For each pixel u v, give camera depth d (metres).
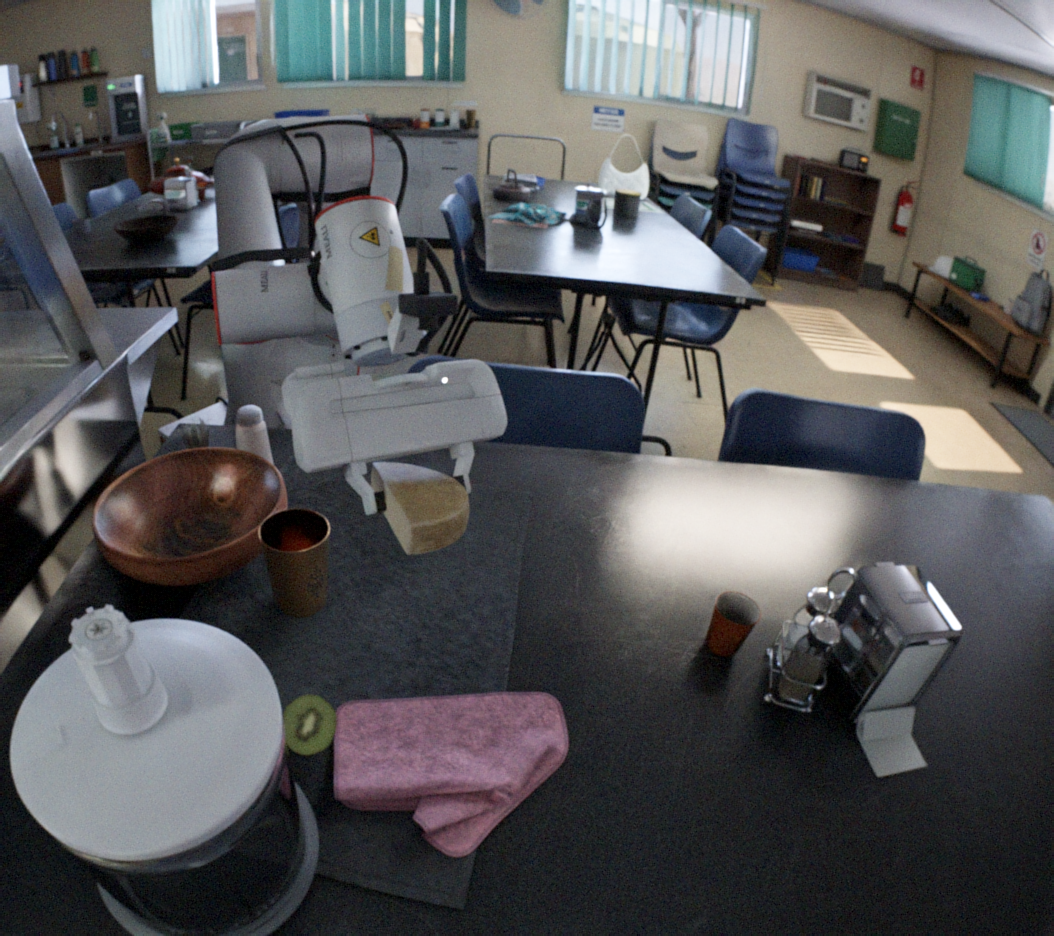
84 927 0.464
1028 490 2.276
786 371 3.205
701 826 0.542
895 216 4.397
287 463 1.053
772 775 0.578
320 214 0.592
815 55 3.925
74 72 4.677
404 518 0.528
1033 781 0.494
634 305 2.579
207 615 0.778
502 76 4.526
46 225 0.766
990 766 0.531
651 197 4.506
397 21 4.306
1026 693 0.602
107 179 5.043
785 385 3.057
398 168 4.579
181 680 0.425
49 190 4.844
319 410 0.561
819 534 0.898
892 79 3.837
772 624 0.753
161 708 0.396
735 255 2.335
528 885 0.510
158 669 0.431
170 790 0.365
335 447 0.562
